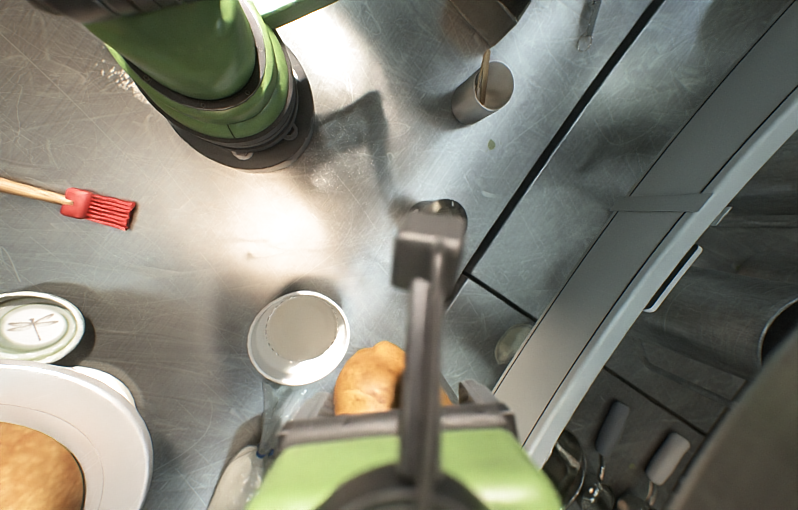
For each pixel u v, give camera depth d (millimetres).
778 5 581
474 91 408
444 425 121
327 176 451
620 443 668
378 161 466
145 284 419
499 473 92
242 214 432
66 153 383
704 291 472
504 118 504
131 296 418
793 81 322
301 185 445
